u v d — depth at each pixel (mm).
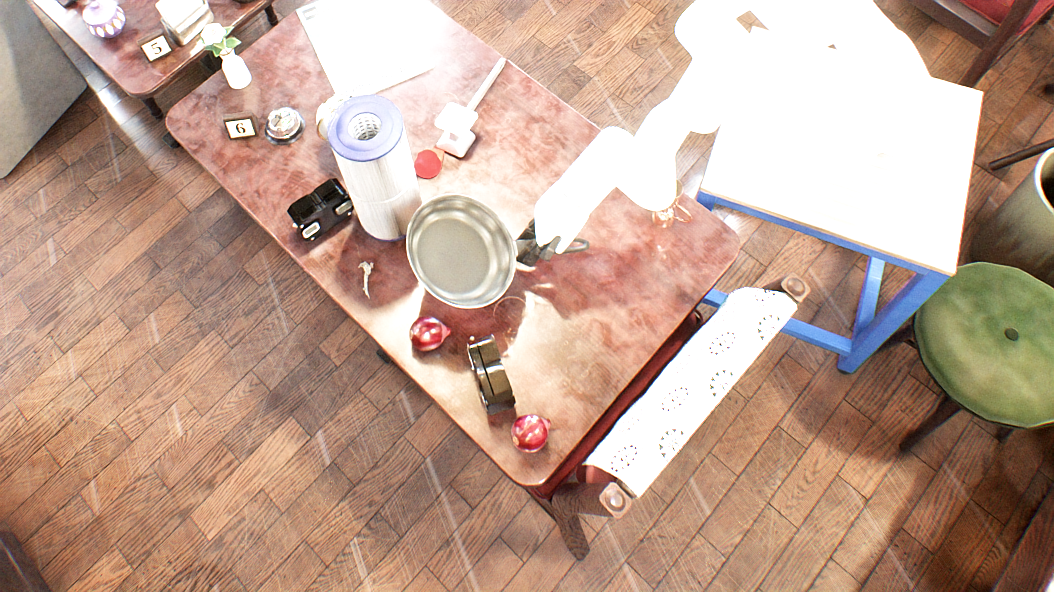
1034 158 2442
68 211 2563
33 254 2497
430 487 2096
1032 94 2550
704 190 1752
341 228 1783
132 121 2716
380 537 2046
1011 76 2587
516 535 2028
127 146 2670
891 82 1400
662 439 1374
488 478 2098
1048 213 1947
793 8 1339
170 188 2581
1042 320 1780
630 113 2609
